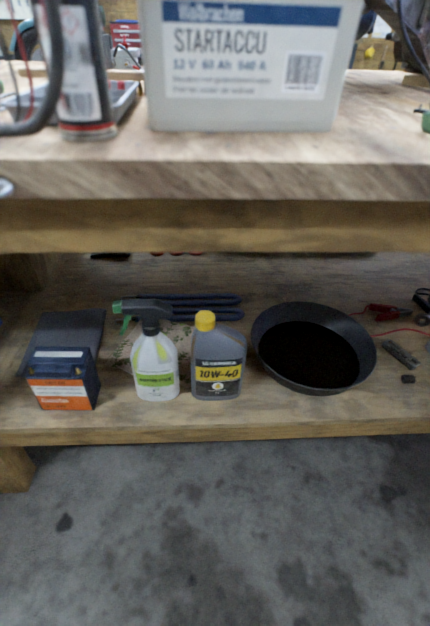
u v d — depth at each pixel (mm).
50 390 684
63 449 986
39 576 758
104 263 1176
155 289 1069
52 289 1057
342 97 673
